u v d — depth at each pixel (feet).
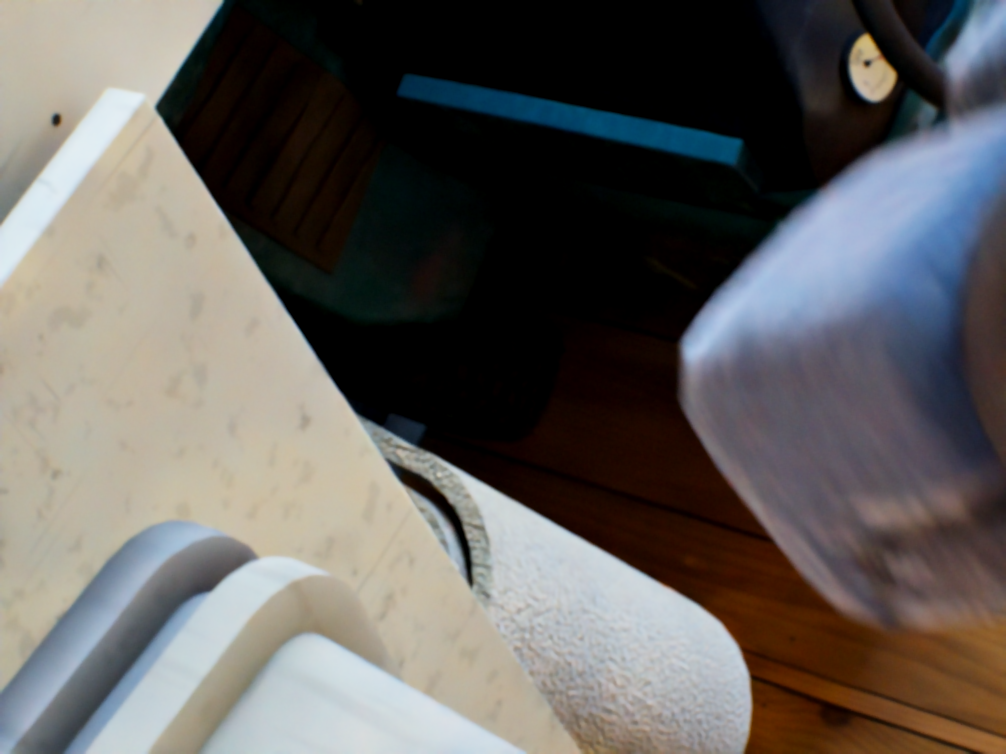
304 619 2.208
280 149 6.194
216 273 2.289
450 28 5.949
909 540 0.219
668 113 5.566
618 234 6.690
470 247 6.790
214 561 2.294
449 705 2.936
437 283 6.757
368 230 6.649
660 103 5.566
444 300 6.774
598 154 5.775
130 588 2.207
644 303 8.595
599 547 8.083
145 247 2.182
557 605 3.771
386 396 7.969
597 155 5.790
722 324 0.231
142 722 2.069
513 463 8.447
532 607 3.677
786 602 7.638
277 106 6.132
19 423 2.086
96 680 2.172
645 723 4.101
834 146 5.336
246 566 2.208
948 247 0.208
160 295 2.220
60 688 2.132
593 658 3.883
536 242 8.990
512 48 5.828
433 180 6.742
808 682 7.436
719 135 5.423
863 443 0.213
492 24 5.851
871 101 5.309
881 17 4.739
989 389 0.199
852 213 0.230
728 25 5.397
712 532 7.916
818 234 0.232
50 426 2.126
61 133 2.273
